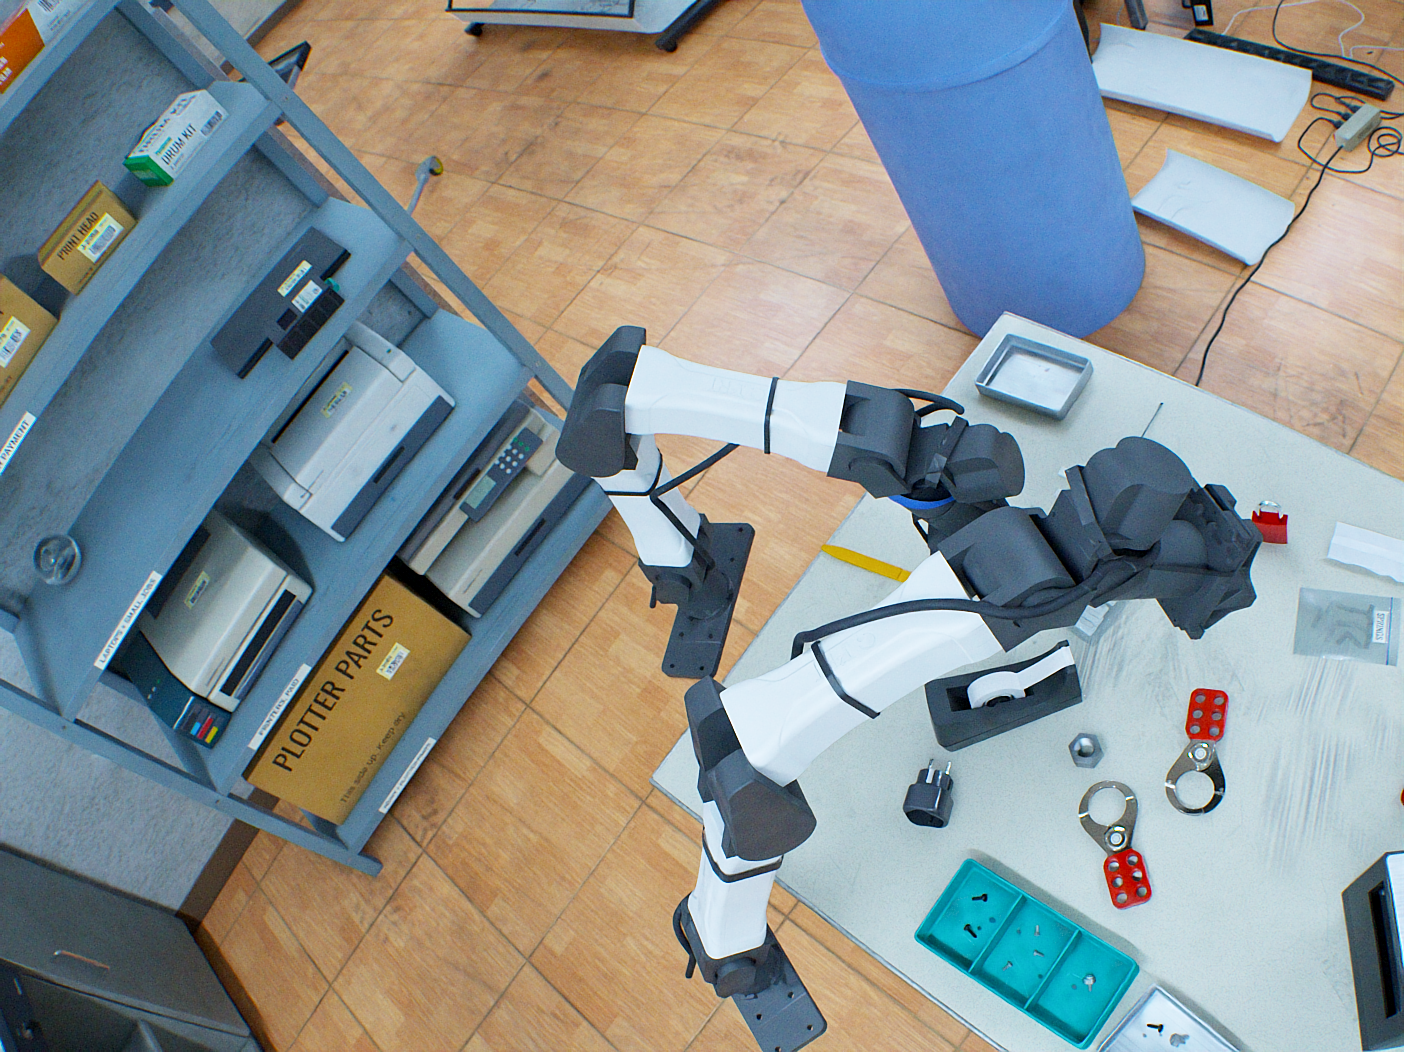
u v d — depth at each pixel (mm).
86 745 1755
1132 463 717
